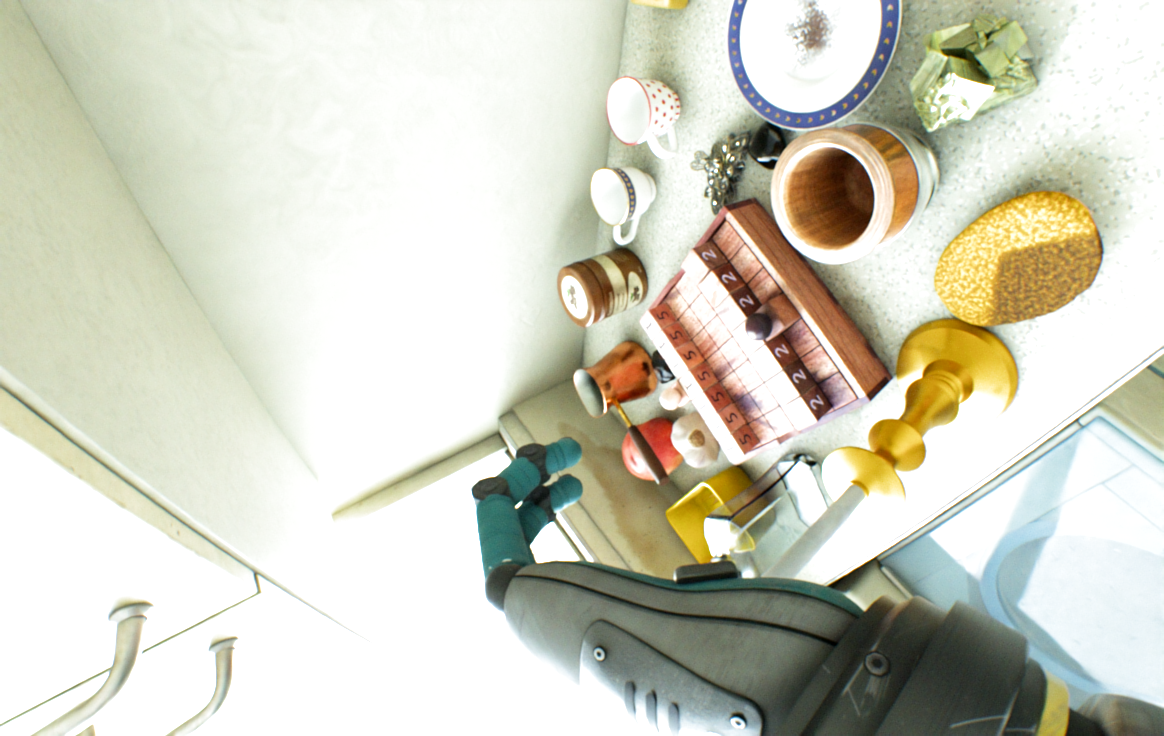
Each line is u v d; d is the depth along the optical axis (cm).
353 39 31.0
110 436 15.9
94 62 22.4
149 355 22.5
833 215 29.4
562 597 10.0
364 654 41.5
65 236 17.5
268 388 46.4
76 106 22.5
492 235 52.8
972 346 27.5
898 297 32.2
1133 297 20.0
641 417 72.2
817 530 20.8
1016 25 18.2
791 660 7.0
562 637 9.6
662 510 68.3
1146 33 16.0
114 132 25.2
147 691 23.6
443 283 53.0
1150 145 17.4
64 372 14.4
